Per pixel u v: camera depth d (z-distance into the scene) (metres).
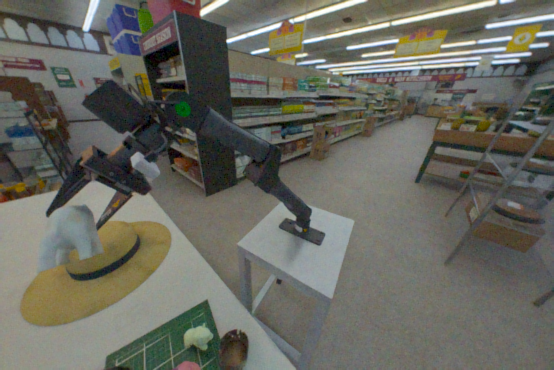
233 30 7.156
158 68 2.441
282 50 4.927
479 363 0.909
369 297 1.200
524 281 1.329
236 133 0.379
